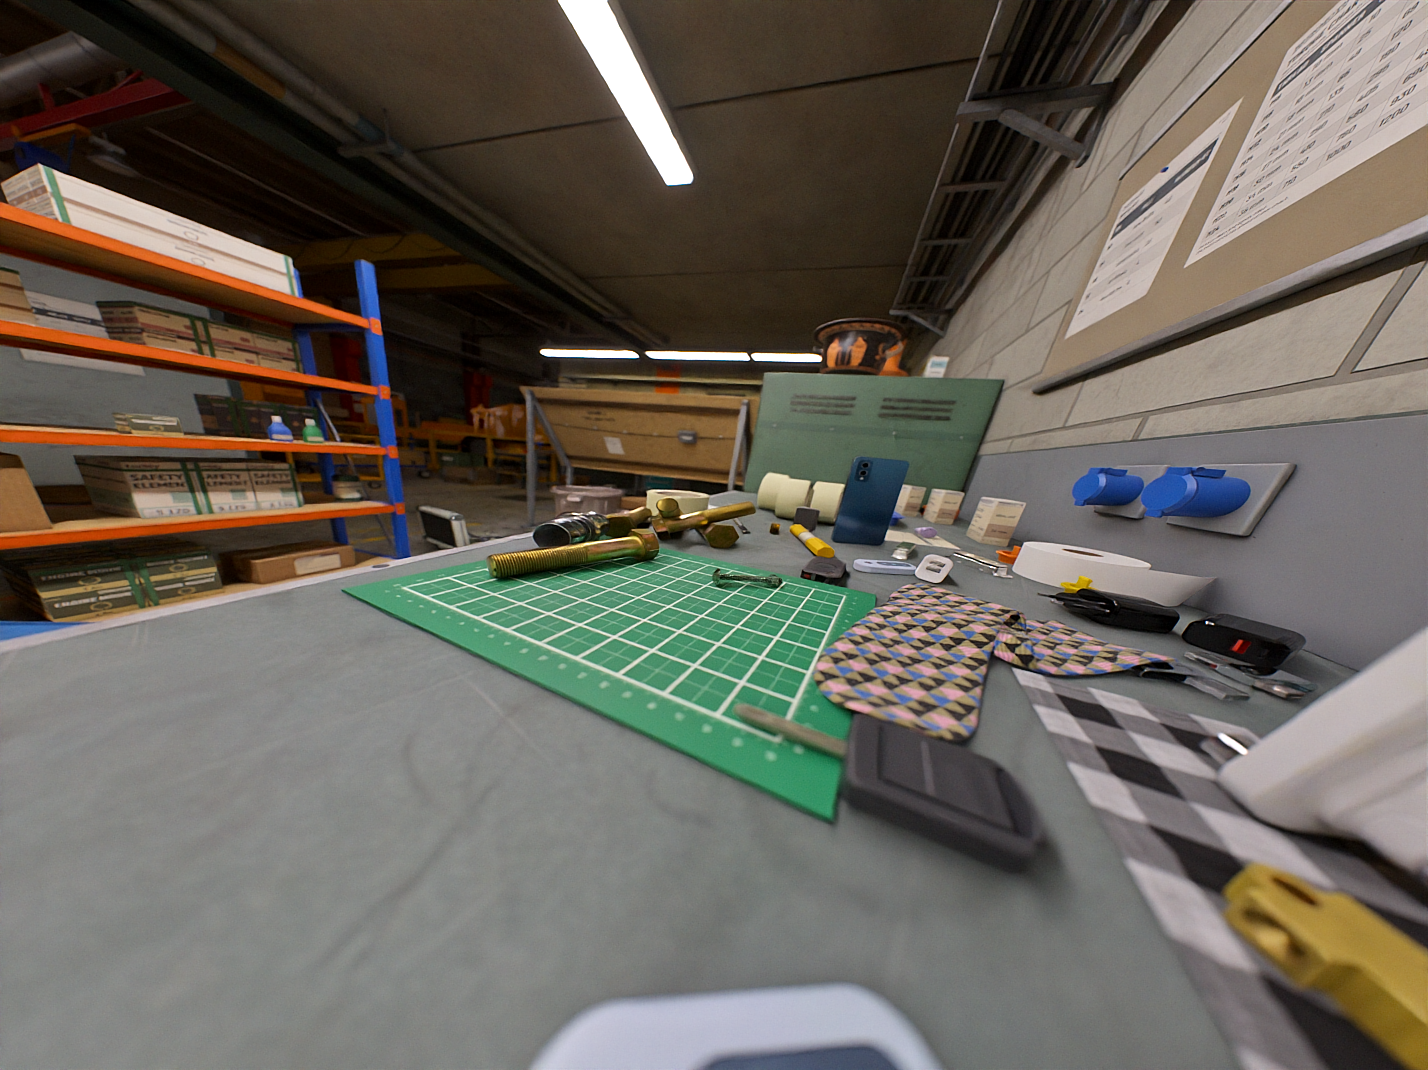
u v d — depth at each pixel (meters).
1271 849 0.108
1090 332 0.649
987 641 0.213
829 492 0.632
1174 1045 0.069
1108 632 0.271
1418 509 0.235
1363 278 0.309
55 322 1.887
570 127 1.503
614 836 0.096
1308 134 0.368
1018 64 0.832
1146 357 0.525
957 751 0.124
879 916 0.084
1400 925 0.091
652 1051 0.057
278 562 1.434
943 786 0.109
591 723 0.135
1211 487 0.332
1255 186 0.410
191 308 2.256
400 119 1.534
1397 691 0.092
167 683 0.135
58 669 0.137
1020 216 1.268
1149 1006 0.073
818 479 1.219
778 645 0.201
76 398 1.993
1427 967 0.075
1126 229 0.624
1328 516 0.276
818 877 0.091
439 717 0.131
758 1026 0.061
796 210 1.860
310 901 0.078
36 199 0.923
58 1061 0.056
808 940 0.079
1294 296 0.357
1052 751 0.143
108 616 1.107
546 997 0.067
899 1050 0.060
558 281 2.707
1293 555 0.290
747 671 0.174
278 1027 0.061
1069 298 0.786
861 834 0.103
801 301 2.881
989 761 0.122
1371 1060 0.068
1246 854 0.106
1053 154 1.110
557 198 1.937
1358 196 0.314
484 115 1.478
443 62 1.282
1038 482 0.679
